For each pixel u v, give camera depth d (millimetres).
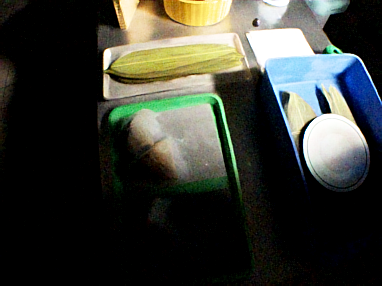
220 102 692
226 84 736
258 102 718
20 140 1551
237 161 663
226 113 706
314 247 496
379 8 2094
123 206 620
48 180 1466
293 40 796
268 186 642
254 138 683
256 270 574
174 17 797
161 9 840
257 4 858
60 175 1478
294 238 598
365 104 640
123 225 600
